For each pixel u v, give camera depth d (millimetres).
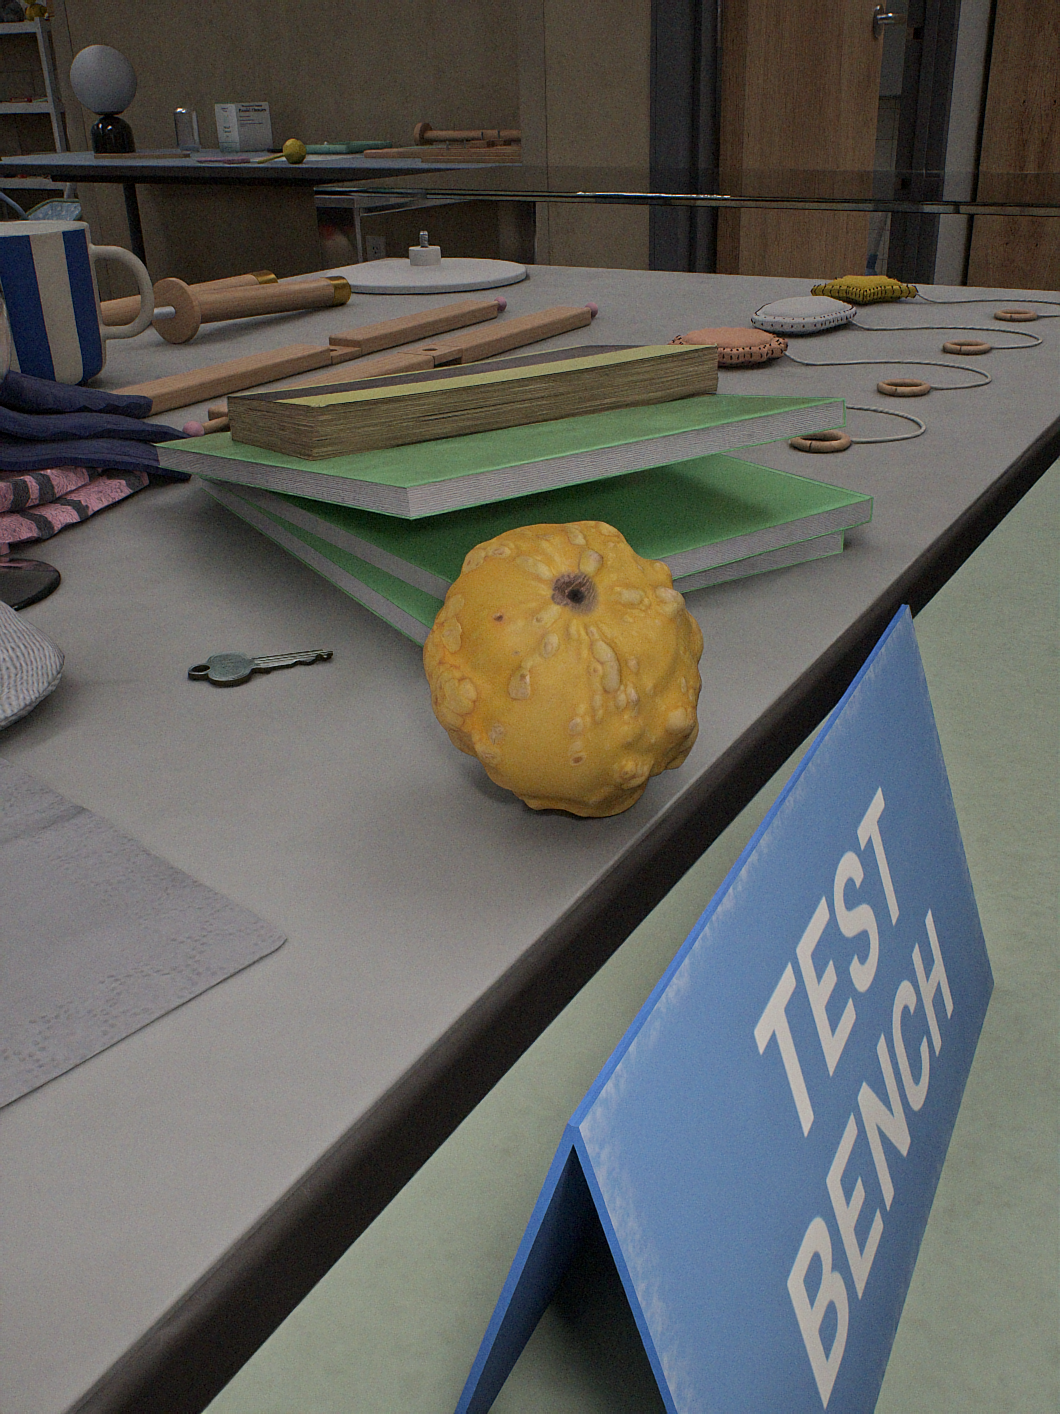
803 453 612
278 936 273
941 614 427
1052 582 451
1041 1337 183
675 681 284
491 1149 218
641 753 282
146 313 779
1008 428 644
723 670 391
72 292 749
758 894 159
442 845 305
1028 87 4247
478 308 959
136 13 3913
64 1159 218
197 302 901
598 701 268
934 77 3994
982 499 548
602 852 301
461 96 3467
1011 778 327
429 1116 241
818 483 502
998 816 311
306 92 3710
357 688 386
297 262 3954
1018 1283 191
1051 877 287
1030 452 614
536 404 465
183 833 313
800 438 625
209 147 3962
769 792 324
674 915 277
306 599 454
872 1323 176
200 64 3863
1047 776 328
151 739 359
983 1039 240
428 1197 209
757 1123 151
